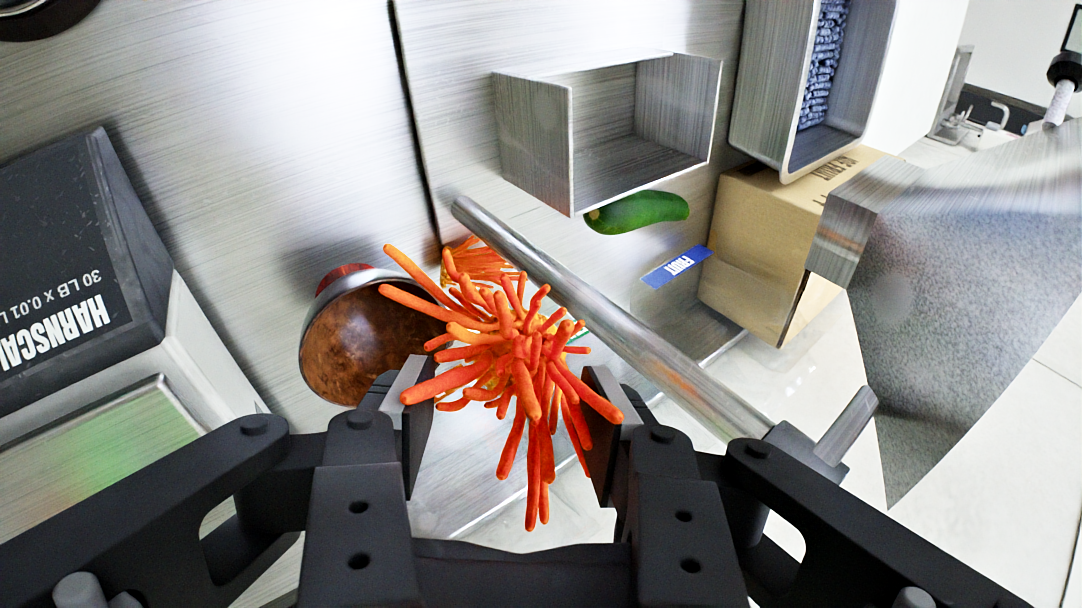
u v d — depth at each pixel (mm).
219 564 59
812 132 647
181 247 261
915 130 1228
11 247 152
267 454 65
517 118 318
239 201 272
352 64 274
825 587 55
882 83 844
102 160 178
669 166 373
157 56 203
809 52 420
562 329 92
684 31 434
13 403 150
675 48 439
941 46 1056
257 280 305
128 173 221
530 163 328
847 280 193
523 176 345
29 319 154
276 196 286
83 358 167
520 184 354
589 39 357
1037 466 444
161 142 225
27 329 153
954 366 126
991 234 110
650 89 400
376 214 340
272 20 232
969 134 1591
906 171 205
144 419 181
